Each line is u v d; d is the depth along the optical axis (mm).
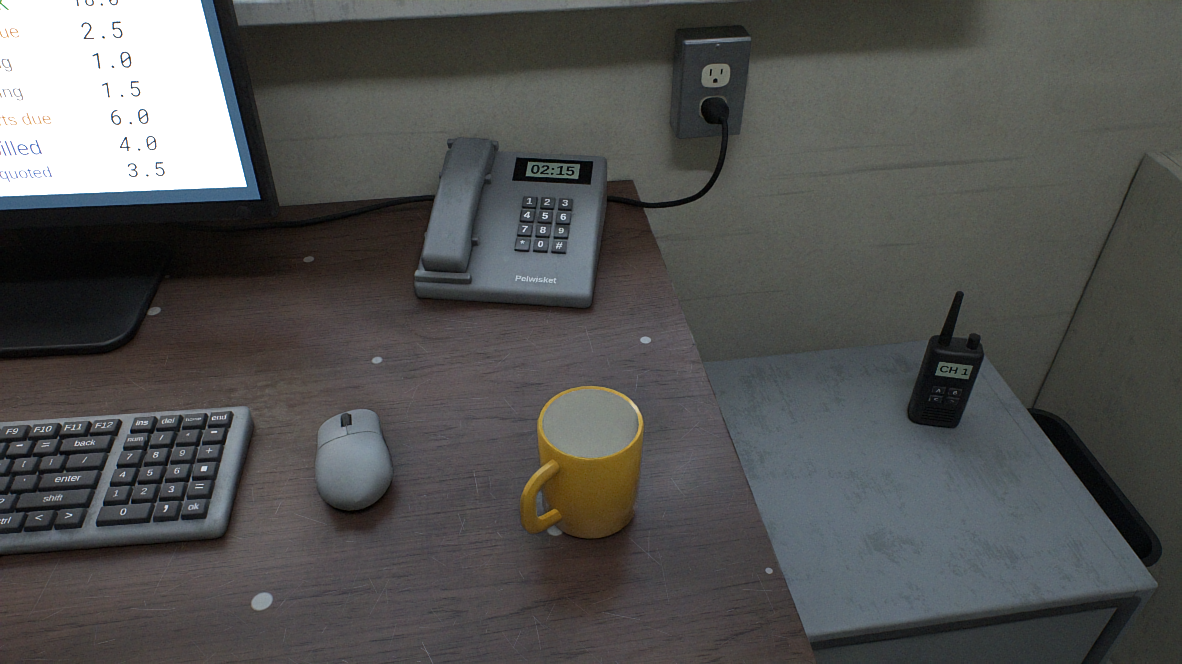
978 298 1398
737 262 1280
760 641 647
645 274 996
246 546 711
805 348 1409
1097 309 1387
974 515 965
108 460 757
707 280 1292
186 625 656
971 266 1354
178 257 1018
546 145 1118
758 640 648
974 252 1337
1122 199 1316
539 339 908
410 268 1003
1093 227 1342
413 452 789
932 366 1012
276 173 1086
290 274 994
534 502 663
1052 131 1221
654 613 665
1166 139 1259
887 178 1228
